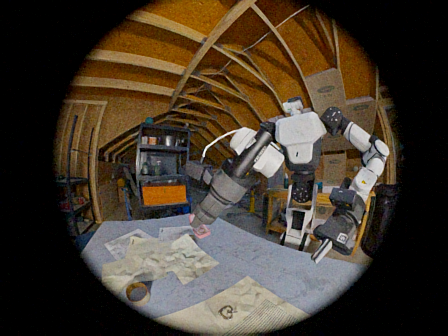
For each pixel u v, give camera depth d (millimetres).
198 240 398
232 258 289
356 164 1312
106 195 1308
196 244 365
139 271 145
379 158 154
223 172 228
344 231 118
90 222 695
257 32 829
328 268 134
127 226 354
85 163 869
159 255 247
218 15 440
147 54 722
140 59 704
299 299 85
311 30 516
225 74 1657
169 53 830
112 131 1273
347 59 522
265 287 149
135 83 1112
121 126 1402
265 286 152
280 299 101
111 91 1043
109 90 994
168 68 983
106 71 623
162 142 1628
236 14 377
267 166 217
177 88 1421
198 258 278
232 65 1610
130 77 975
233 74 1791
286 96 1716
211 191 244
